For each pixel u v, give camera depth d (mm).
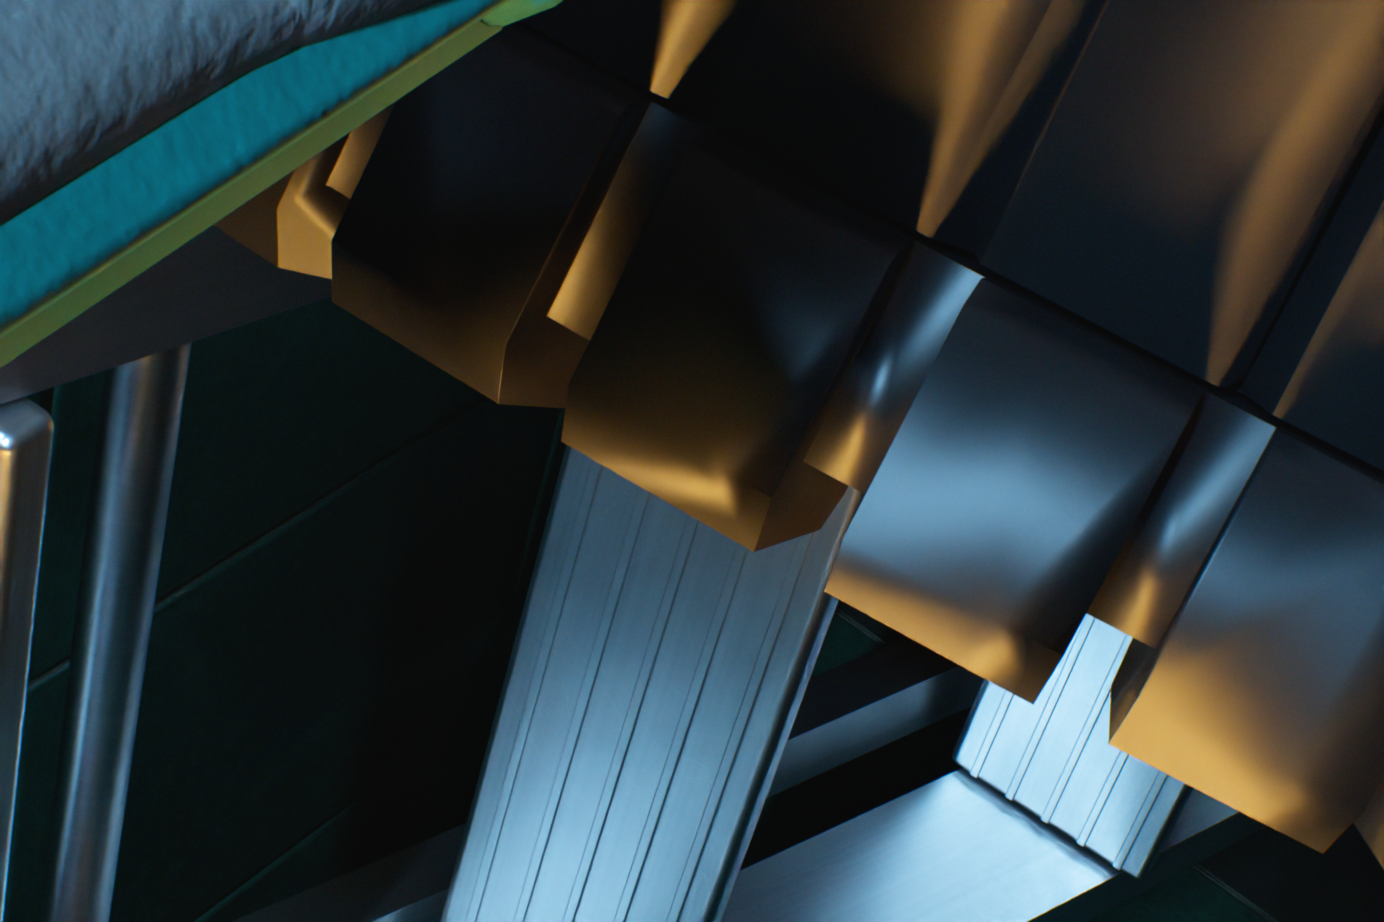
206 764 996
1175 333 93
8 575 473
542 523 1117
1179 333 93
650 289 96
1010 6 93
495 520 1078
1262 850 1356
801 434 94
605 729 729
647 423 96
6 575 473
